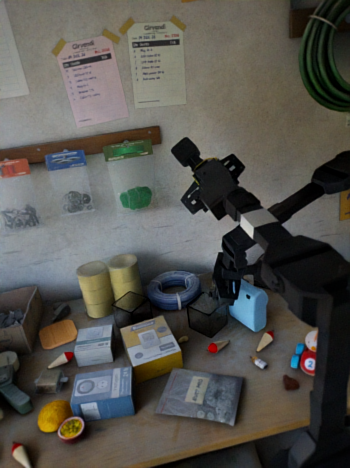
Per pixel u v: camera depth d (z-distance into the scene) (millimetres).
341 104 1136
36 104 1068
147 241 1295
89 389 874
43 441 838
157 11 1035
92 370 1008
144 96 1112
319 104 1220
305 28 1107
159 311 1197
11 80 1033
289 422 813
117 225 1253
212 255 1364
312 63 1071
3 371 979
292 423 812
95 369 1010
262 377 925
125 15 1024
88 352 1007
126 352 1035
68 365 1034
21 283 1270
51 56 1030
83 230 1238
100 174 1177
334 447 573
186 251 1338
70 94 1073
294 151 1267
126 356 1039
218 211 671
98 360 1020
